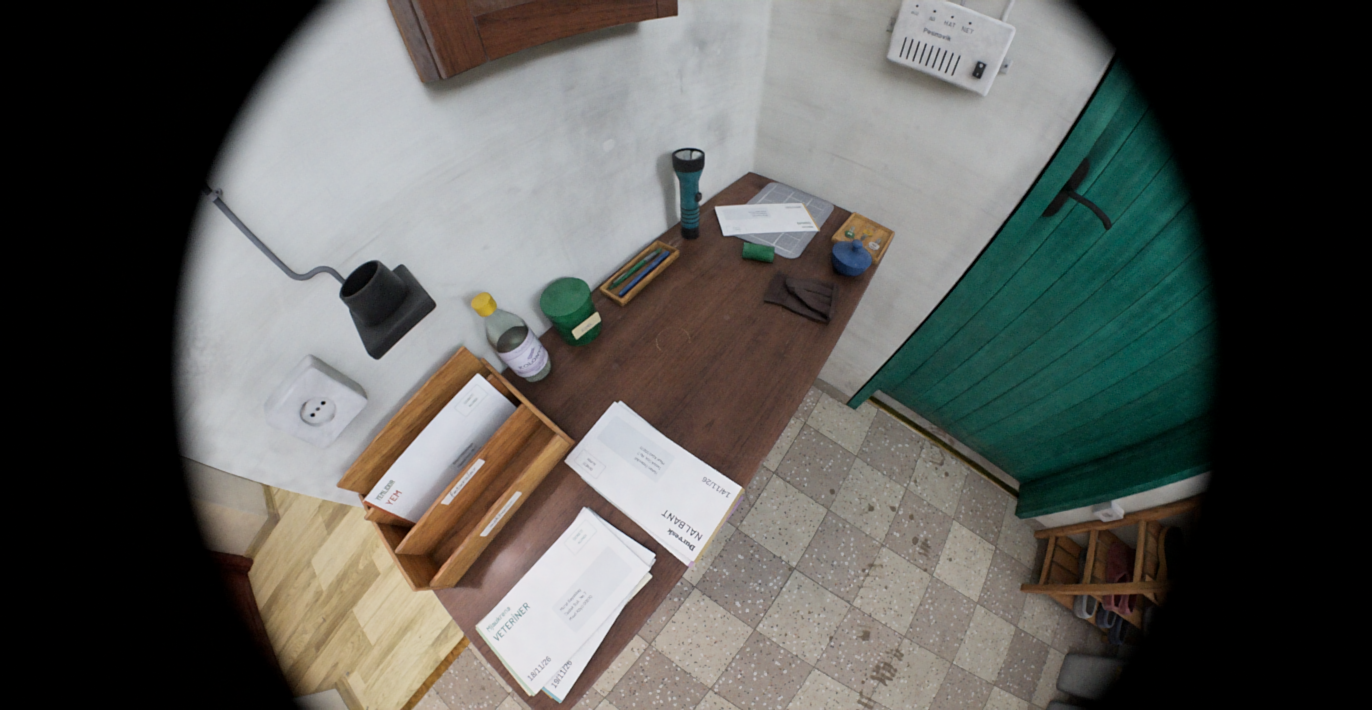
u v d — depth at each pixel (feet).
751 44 1.650
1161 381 1.518
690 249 2.051
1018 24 0.828
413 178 0.803
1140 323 1.493
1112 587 1.689
